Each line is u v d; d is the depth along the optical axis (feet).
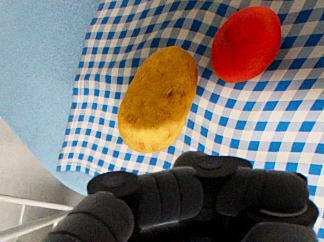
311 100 0.770
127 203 0.340
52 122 1.363
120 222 0.318
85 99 1.230
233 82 0.838
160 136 0.868
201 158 0.382
